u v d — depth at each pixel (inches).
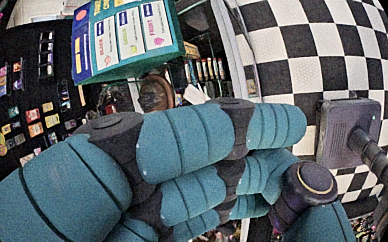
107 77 11.20
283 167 2.27
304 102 31.80
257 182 2.49
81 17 7.38
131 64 10.07
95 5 7.40
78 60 8.49
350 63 16.51
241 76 9.11
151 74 13.41
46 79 29.60
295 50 28.35
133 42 9.25
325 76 24.71
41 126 28.63
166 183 2.33
